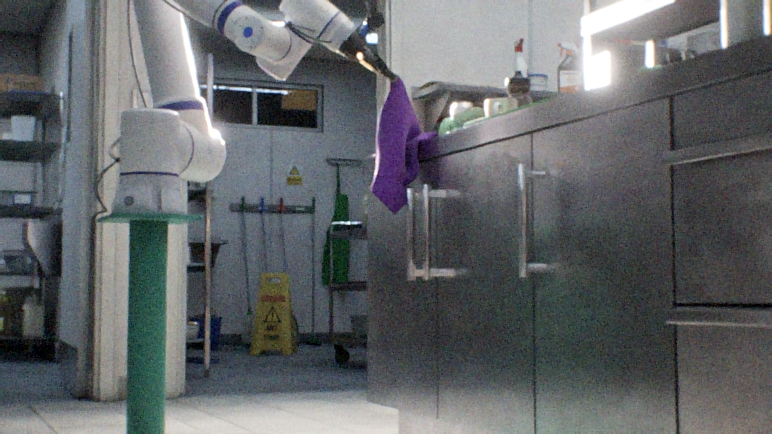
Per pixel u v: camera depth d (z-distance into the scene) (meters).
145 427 2.883
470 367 2.655
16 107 7.848
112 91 4.782
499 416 2.516
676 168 1.950
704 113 1.890
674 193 1.953
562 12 5.690
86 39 4.895
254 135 10.029
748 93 1.791
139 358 2.897
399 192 2.902
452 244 2.764
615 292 2.111
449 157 2.794
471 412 2.644
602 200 2.160
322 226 10.212
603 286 2.148
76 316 4.914
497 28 5.538
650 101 2.043
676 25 3.518
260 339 8.181
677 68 1.937
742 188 1.792
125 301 4.752
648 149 2.027
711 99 1.875
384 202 2.889
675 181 1.952
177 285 4.840
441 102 5.182
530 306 2.403
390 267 3.125
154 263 2.922
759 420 1.740
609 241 2.134
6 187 9.190
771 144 1.685
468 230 2.685
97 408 4.387
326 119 10.303
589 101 2.190
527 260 2.326
